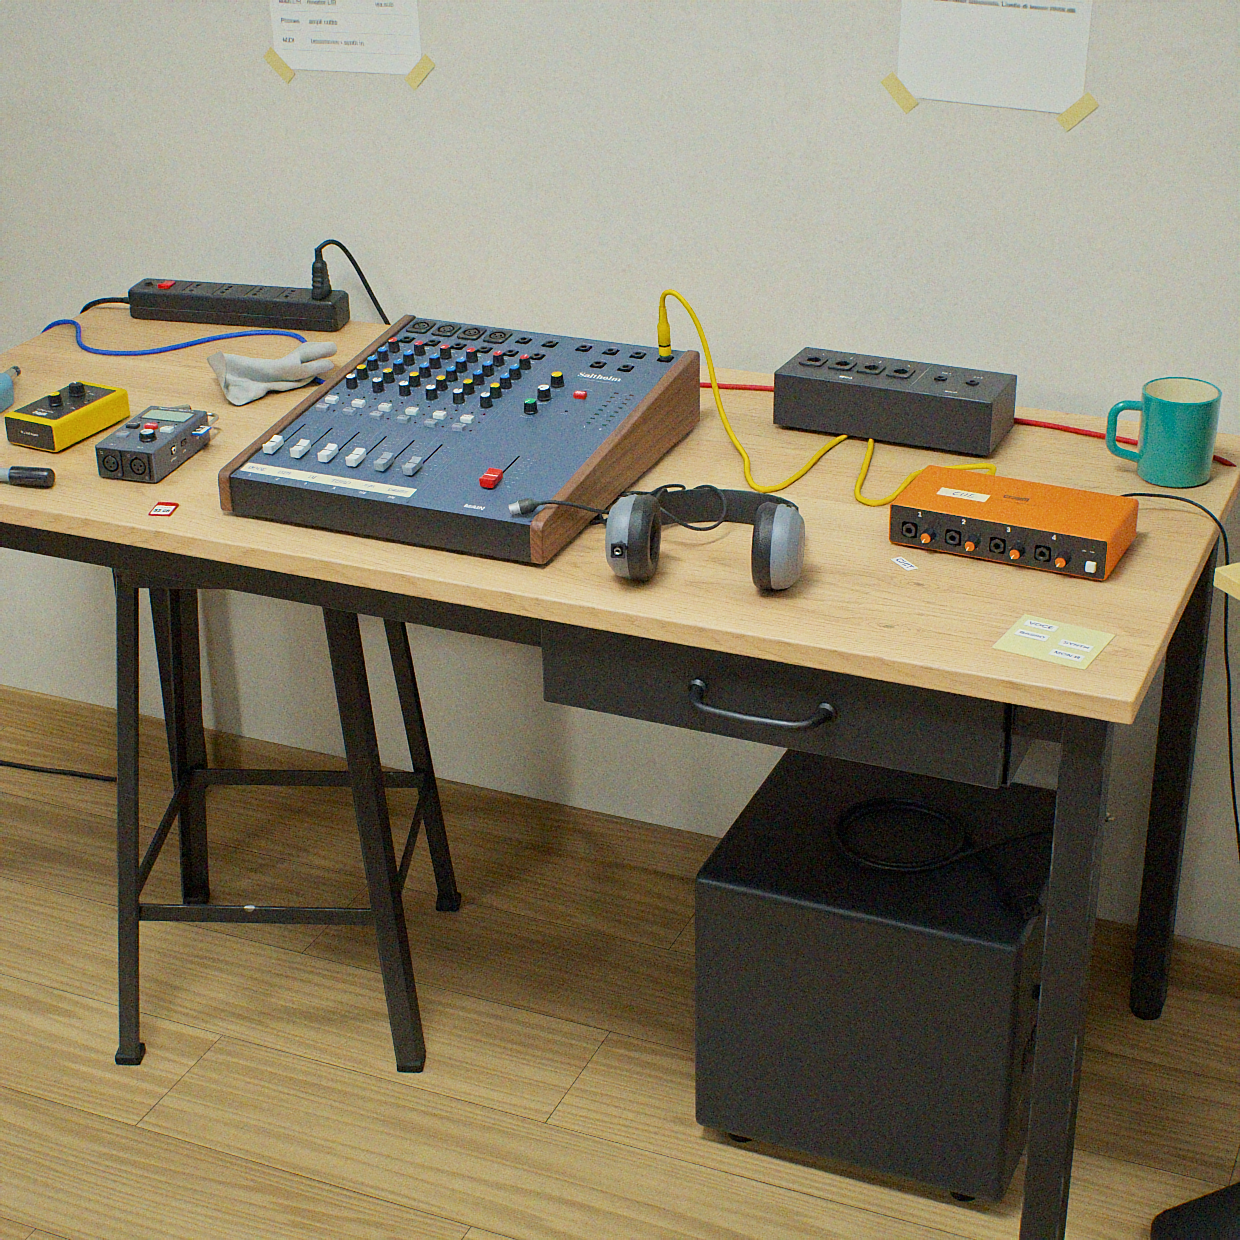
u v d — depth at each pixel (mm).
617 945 2883
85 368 2685
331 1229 2406
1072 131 2390
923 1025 2317
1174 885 2619
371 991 2801
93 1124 2574
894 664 1955
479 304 2788
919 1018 2316
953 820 2425
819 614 2036
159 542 2246
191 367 2680
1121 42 2329
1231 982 2744
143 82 2852
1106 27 2329
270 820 3182
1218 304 2405
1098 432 2416
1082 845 1984
